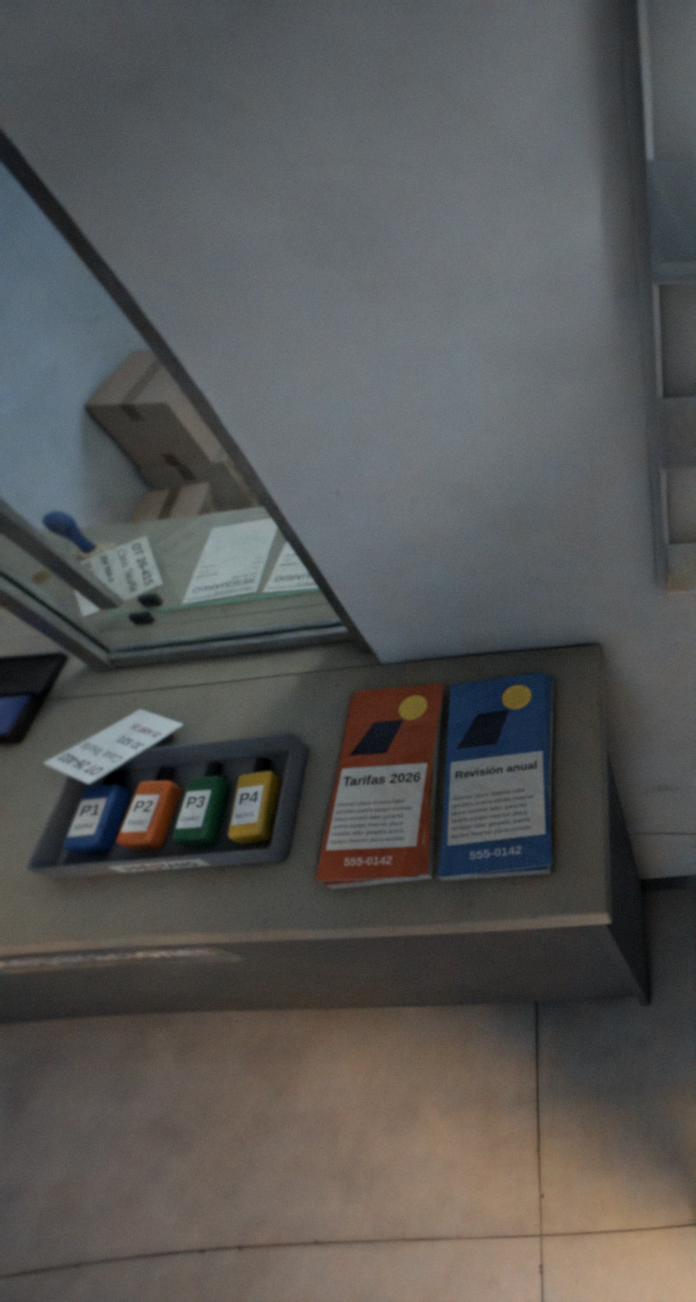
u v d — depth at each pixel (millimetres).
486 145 284
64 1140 1182
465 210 307
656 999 1360
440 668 647
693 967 1395
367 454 433
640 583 592
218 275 319
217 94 263
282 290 329
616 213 316
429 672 645
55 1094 1223
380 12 247
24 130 271
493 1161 1193
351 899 527
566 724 614
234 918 515
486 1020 1332
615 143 289
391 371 381
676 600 618
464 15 249
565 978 1029
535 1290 1080
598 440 450
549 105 274
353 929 519
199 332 343
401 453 437
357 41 253
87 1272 1079
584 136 285
